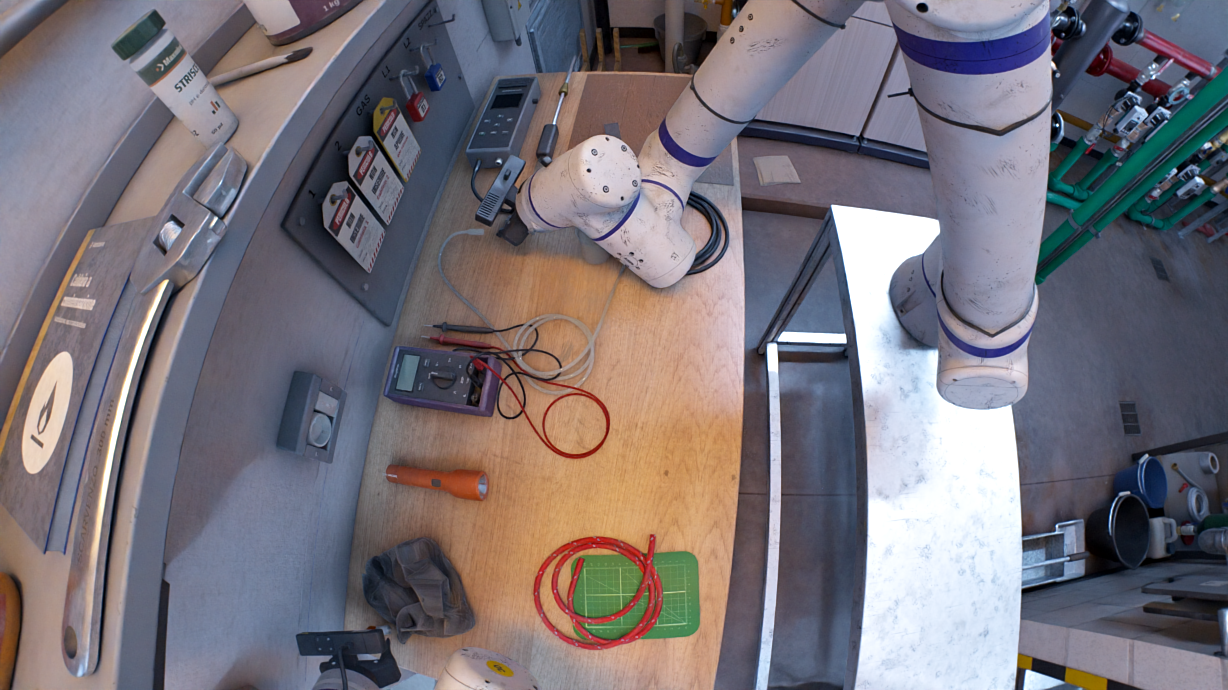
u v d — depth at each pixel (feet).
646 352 2.361
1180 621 1.389
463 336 2.475
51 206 0.543
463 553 2.020
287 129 0.692
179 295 0.538
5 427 0.431
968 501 2.063
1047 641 2.200
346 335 2.058
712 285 2.480
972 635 1.722
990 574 1.853
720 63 1.543
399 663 1.781
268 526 1.448
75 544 0.339
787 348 5.382
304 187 1.569
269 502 1.474
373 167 1.911
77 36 0.487
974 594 1.826
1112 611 2.033
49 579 0.341
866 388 2.417
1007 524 1.954
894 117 5.338
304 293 1.713
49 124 0.490
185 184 0.575
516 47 3.779
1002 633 1.677
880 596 1.939
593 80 3.263
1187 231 5.258
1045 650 2.180
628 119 3.039
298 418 1.580
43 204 0.521
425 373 2.254
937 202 1.221
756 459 4.906
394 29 1.947
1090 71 4.489
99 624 0.312
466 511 2.104
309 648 1.307
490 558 2.006
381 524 2.090
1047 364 4.863
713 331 2.377
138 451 0.432
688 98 1.795
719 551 1.949
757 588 4.332
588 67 6.263
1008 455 2.123
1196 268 5.106
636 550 1.954
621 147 1.837
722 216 2.618
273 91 0.751
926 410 2.320
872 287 2.663
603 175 1.782
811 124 5.921
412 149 2.224
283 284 1.569
